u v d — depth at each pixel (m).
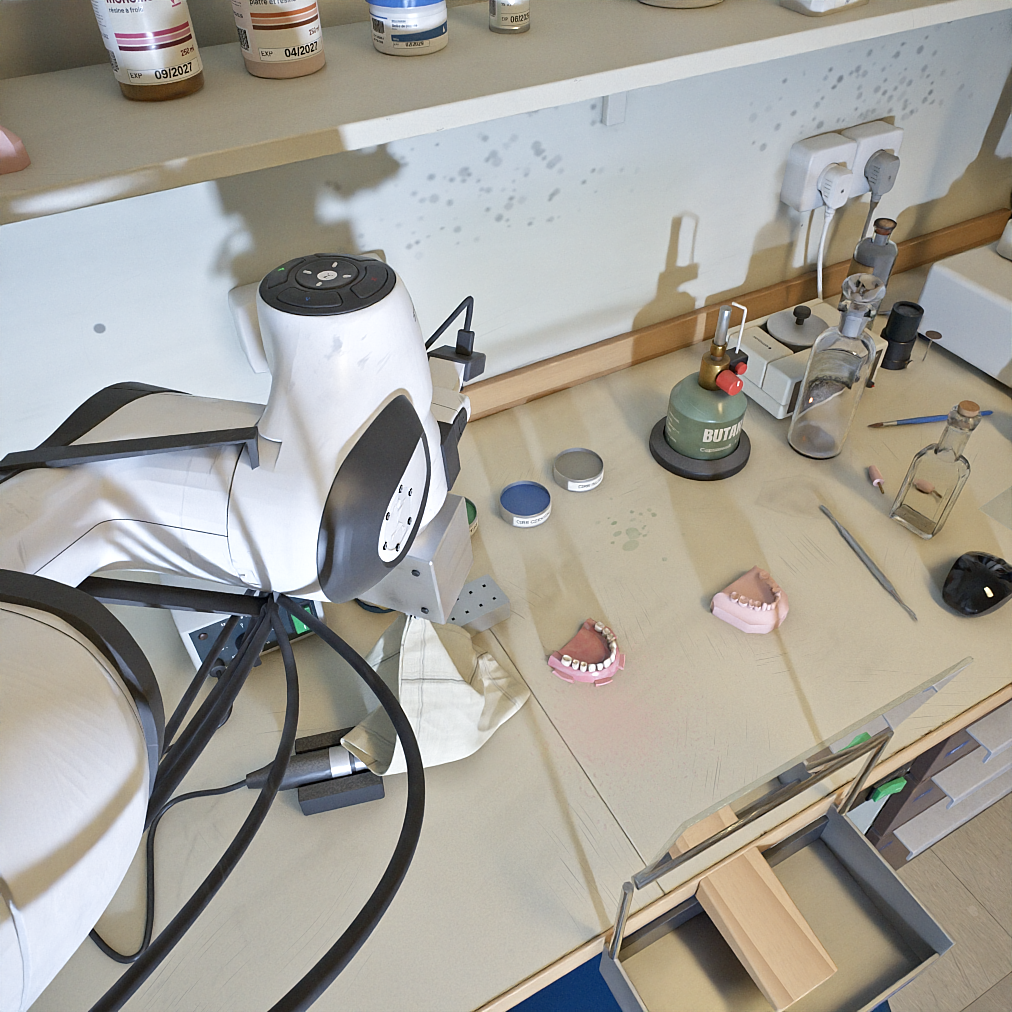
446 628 0.800
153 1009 0.606
